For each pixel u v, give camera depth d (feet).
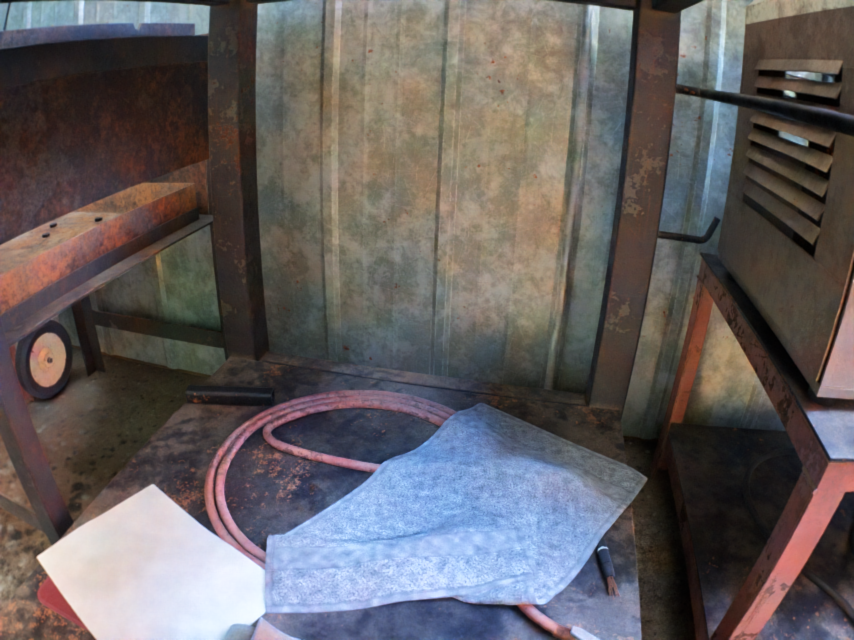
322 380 3.205
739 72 2.746
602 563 2.007
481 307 3.618
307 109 3.281
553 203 3.274
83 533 1.877
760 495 2.731
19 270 1.912
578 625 1.766
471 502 2.305
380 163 3.351
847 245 1.339
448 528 2.102
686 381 3.279
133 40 2.191
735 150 2.411
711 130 2.904
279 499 2.291
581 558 2.050
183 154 2.877
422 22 2.964
